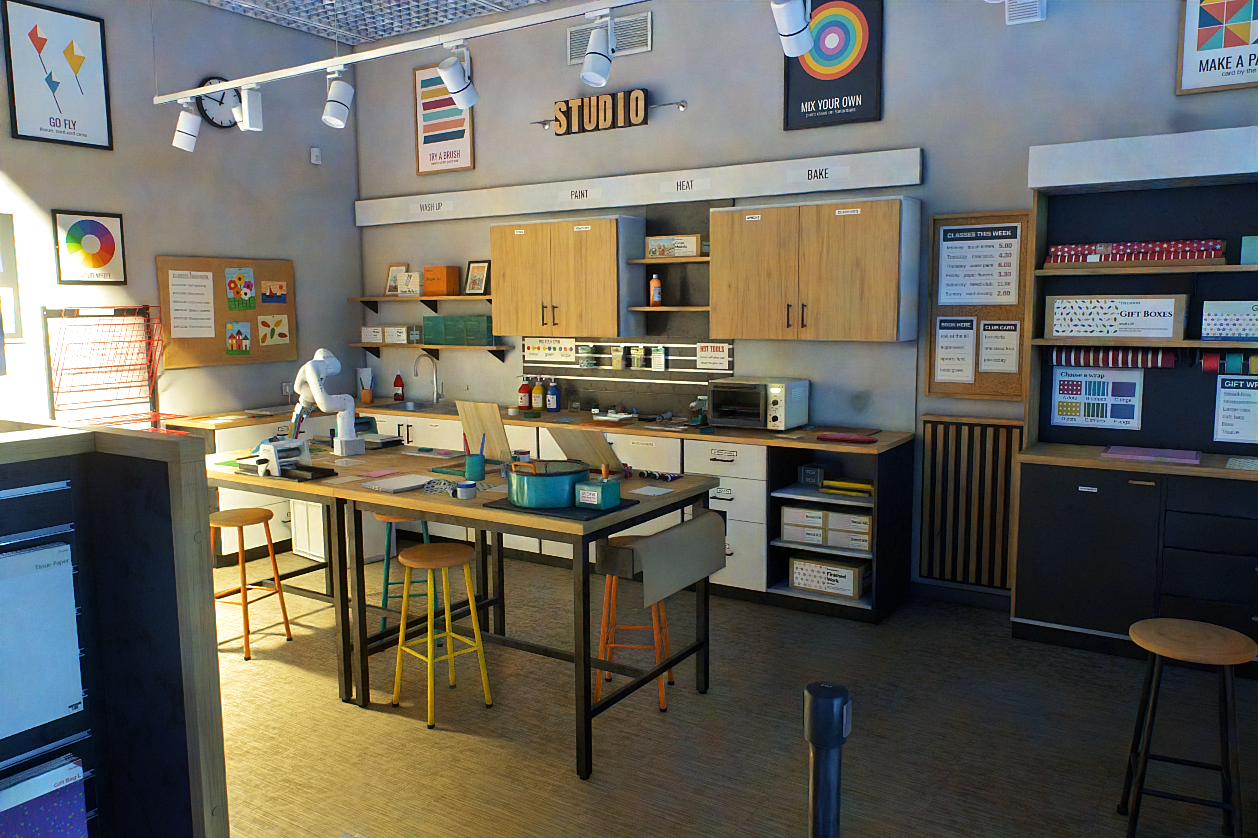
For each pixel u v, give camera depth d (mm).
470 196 6531
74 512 1645
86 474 1658
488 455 4177
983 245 4779
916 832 2893
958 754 3385
